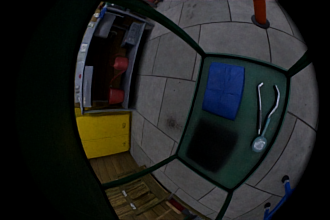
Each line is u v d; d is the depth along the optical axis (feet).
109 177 3.536
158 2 3.275
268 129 0.703
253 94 0.925
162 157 3.275
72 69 0.381
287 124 0.517
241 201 0.818
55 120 0.195
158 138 3.409
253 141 0.845
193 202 2.020
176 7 2.344
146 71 3.940
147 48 3.921
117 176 3.117
